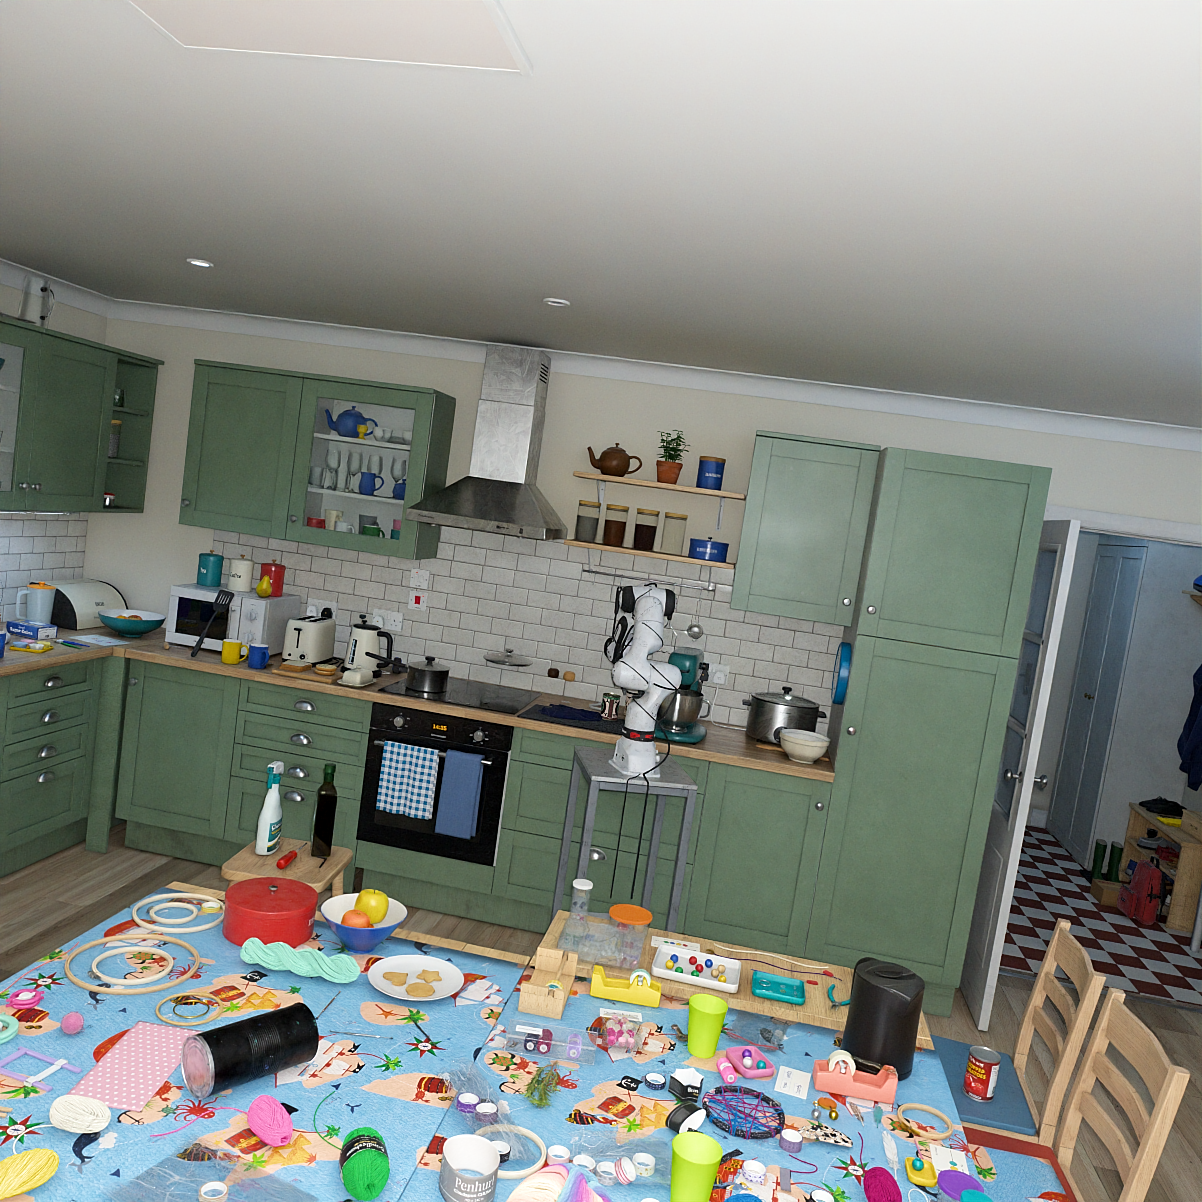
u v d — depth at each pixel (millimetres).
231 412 4558
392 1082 1785
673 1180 1549
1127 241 1995
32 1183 1390
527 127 1844
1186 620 6114
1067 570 3782
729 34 1384
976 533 3837
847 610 4178
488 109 1783
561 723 4111
